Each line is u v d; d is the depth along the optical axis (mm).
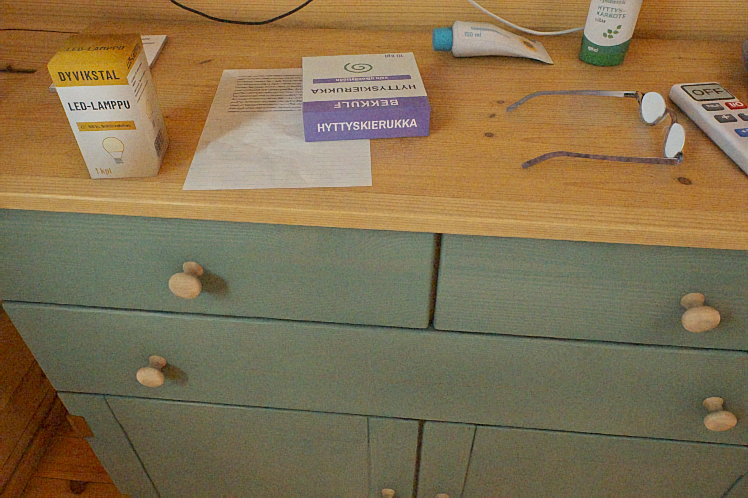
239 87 704
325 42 799
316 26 851
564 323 614
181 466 923
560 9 804
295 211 533
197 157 593
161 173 574
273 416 790
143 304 657
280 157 593
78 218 578
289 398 757
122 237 590
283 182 561
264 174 571
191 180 564
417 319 631
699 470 782
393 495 911
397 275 589
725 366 636
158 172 575
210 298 640
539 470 829
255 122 644
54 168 581
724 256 534
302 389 740
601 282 570
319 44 794
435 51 776
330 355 688
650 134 621
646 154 593
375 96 612
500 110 660
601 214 523
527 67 740
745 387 656
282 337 674
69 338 714
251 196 546
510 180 562
